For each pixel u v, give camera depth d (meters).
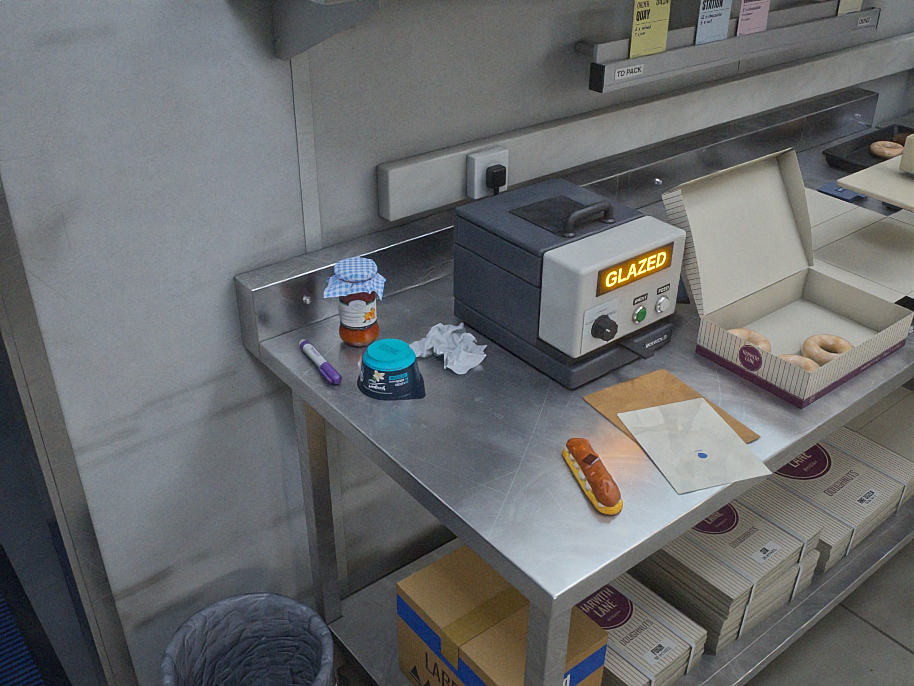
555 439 1.320
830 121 2.435
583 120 1.867
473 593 1.618
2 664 2.039
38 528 2.436
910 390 2.601
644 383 1.443
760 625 1.859
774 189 1.626
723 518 1.903
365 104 1.566
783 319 1.617
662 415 1.367
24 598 2.217
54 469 1.476
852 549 2.047
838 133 2.489
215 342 1.577
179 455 1.629
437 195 1.703
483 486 1.230
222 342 1.586
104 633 1.684
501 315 1.497
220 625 1.717
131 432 1.545
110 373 1.473
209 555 1.775
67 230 1.329
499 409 1.383
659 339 1.510
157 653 1.796
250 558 1.849
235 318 1.583
